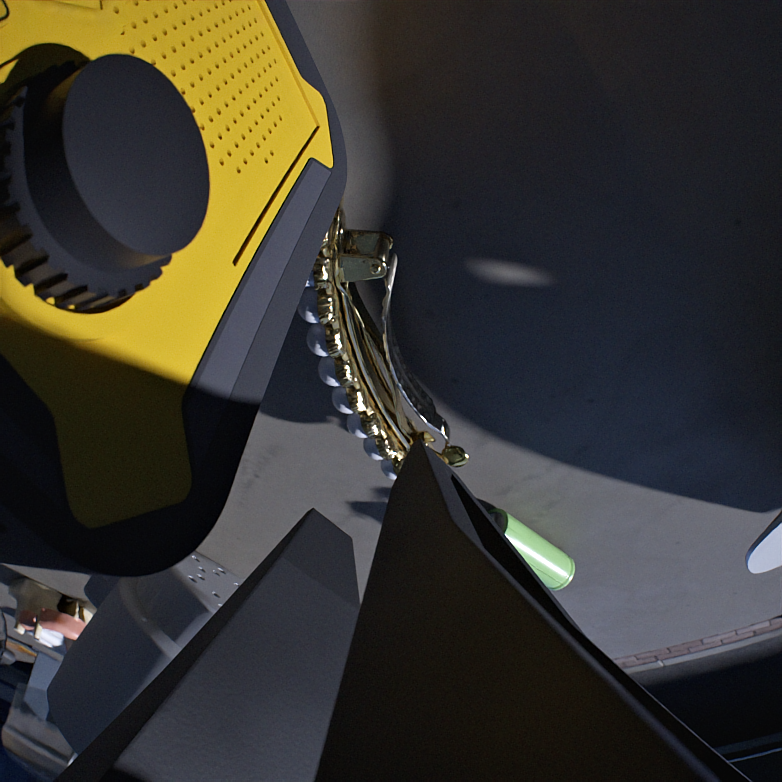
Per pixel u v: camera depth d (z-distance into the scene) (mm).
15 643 654
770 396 137
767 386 135
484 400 152
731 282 115
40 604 339
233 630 71
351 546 102
